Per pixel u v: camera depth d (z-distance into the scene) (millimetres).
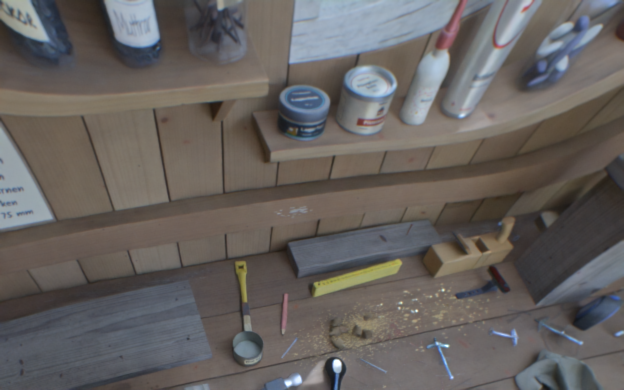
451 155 846
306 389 830
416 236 983
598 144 904
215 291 925
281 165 770
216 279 940
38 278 865
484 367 873
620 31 712
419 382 849
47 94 439
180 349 830
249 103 639
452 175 859
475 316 931
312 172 804
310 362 857
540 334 920
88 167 665
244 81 473
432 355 879
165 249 891
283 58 592
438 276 969
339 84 648
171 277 936
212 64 484
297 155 622
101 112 461
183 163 711
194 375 830
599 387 808
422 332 905
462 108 657
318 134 620
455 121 667
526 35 703
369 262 972
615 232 783
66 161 644
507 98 689
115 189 720
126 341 832
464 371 866
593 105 870
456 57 676
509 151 884
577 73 697
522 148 888
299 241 956
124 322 851
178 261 936
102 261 874
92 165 664
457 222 1070
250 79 475
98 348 821
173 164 707
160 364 813
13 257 739
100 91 449
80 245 762
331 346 877
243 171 761
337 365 830
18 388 775
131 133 632
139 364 810
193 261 950
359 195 834
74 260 849
